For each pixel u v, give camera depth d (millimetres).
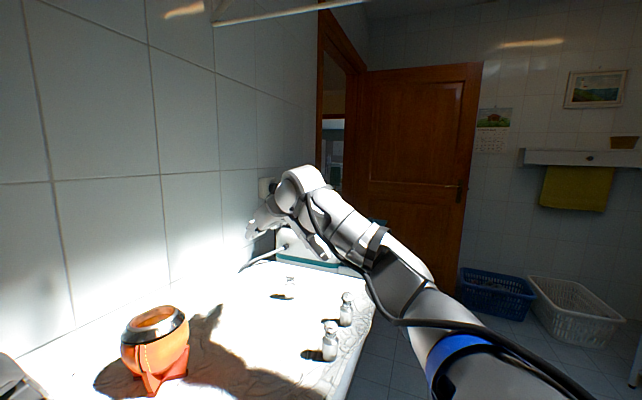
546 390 137
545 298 1881
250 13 888
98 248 527
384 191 2405
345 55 1954
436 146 2188
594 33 1892
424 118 2188
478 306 2160
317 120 1476
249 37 894
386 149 2341
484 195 2313
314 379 407
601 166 1913
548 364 145
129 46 547
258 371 420
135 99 568
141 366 349
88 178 501
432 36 2264
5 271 410
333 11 1580
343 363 441
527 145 2142
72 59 463
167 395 374
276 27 1038
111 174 537
